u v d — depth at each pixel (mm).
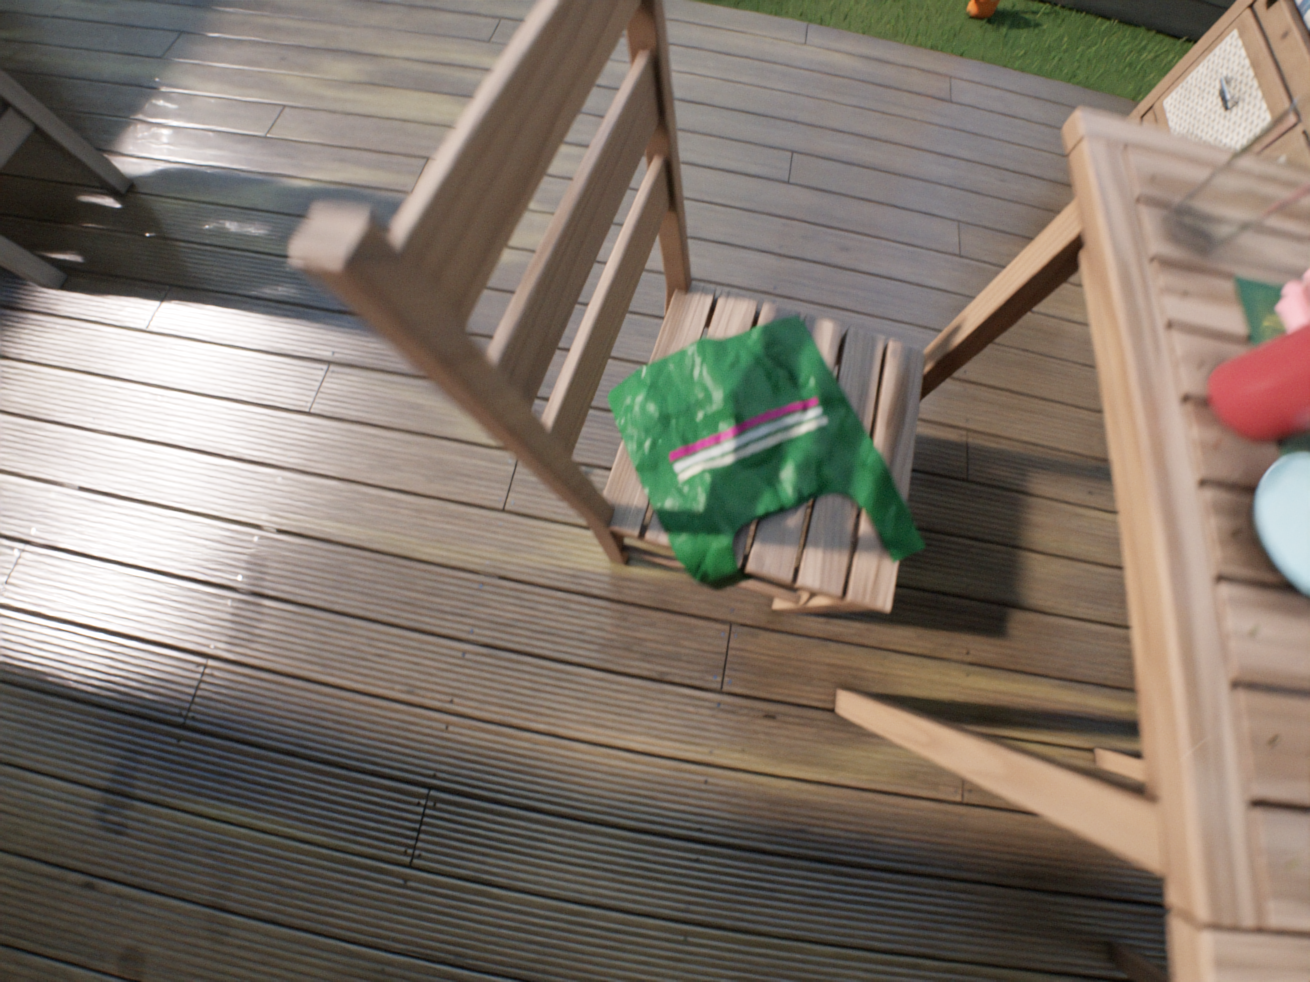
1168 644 304
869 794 918
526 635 969
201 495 1007
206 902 797
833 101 1488
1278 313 388
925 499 1105
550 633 973
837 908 857
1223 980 245
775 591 825
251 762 867
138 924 780
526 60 247
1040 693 992
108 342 1102
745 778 915
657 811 890
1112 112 1577
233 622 939
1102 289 400
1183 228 413
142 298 1142
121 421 1046
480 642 959
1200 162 444
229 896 803
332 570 980
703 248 1273
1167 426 349
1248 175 444
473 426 1090
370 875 829
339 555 991
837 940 842
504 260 1226
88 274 1153
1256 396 327
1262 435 338
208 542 979
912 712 717
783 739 940
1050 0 1746
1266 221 426
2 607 916
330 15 1489
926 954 842
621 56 1490
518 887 839
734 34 1560
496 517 1034
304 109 1355
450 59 1447
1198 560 318
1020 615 1037
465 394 274
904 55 1585
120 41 1415
